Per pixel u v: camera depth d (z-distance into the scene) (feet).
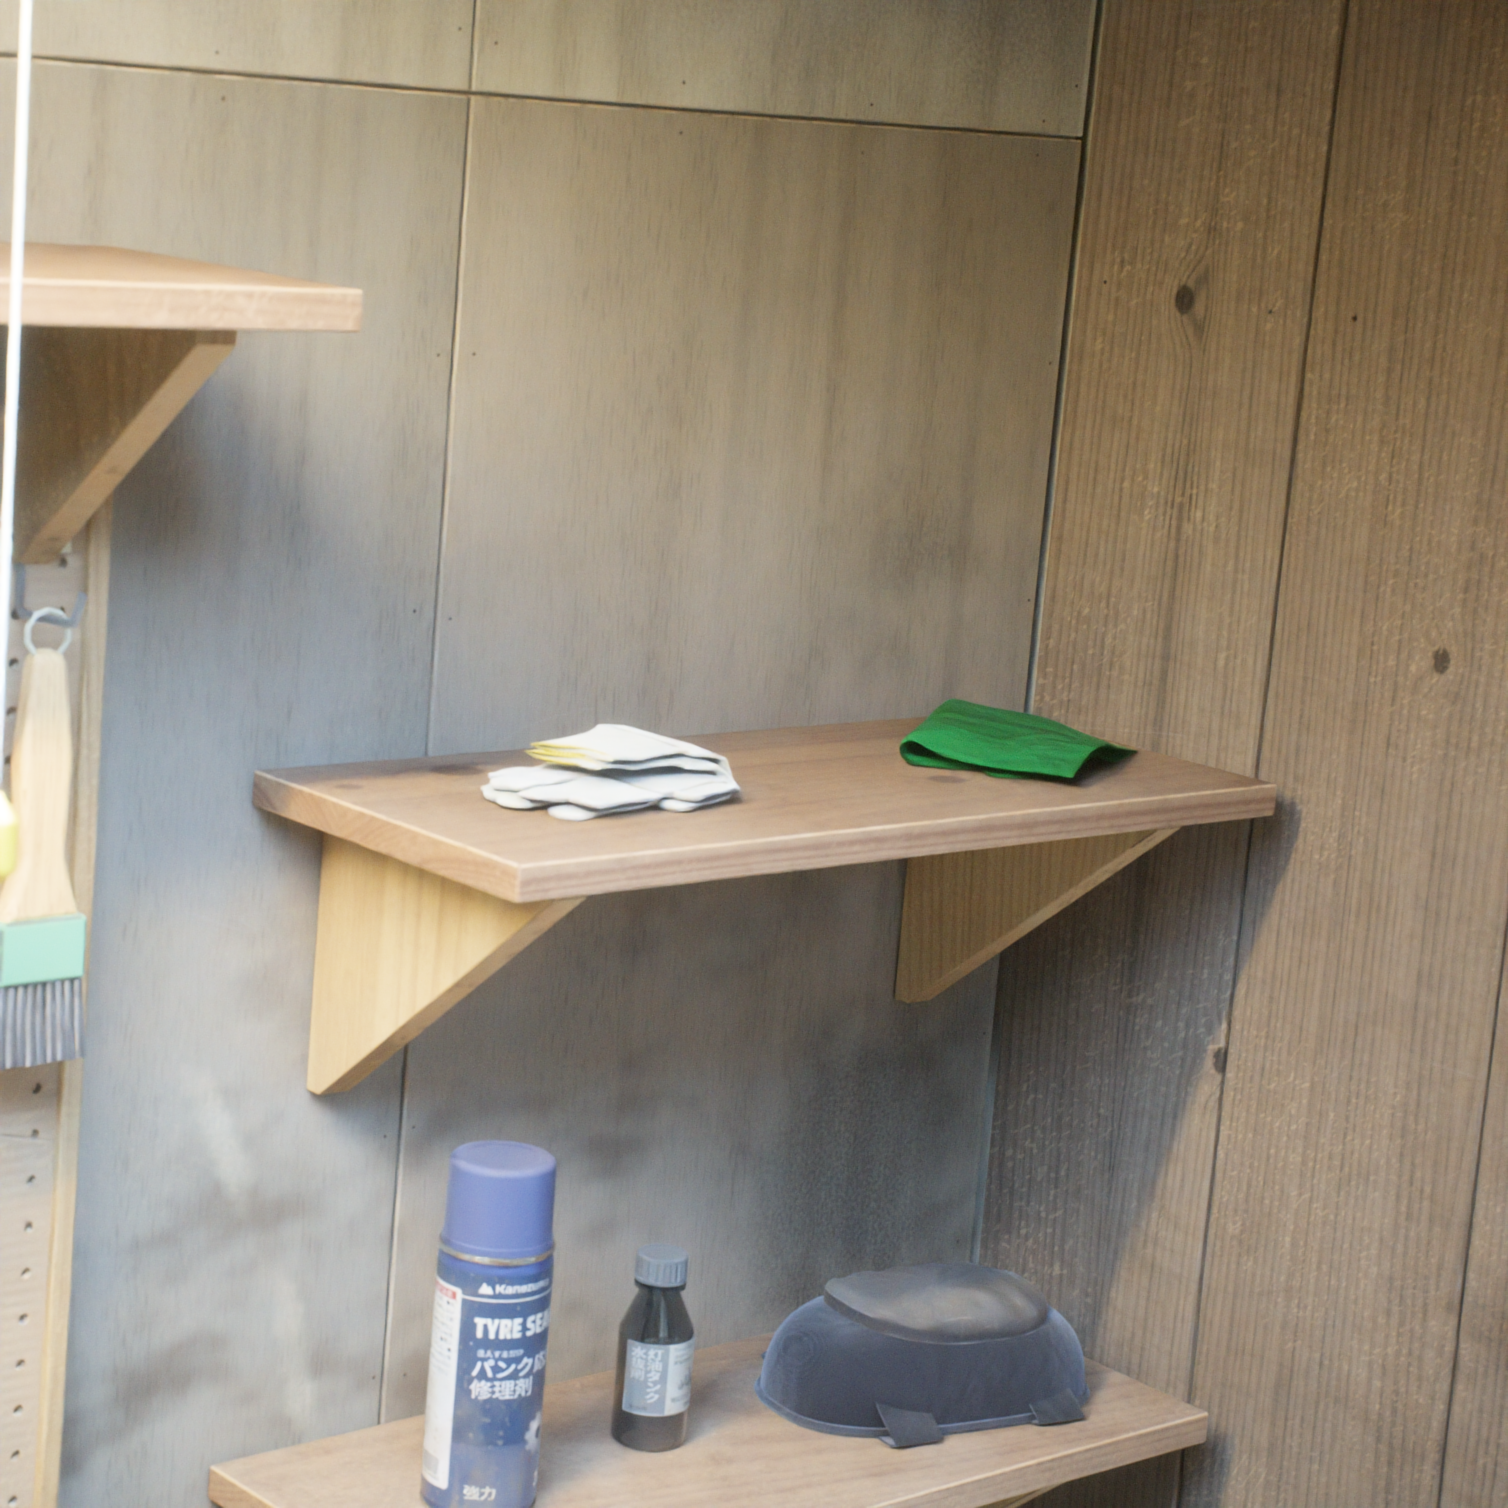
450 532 6.477
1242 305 7.088
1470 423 6.690
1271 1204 7.174
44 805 5.734
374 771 6.345
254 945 6.364
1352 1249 7.024
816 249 6.940
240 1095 6.409
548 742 6.299
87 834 5.927
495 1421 6.311
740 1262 7.346
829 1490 6.627
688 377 6.784
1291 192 6.979
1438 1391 6.887
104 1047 6.194
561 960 6.857
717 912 7.109
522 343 6.503
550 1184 6.298
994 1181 7.767
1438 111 6.707
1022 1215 7.708
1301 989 7.080
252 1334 6.534
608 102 6.557
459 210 6.351
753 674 7.048
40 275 5.074
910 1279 7.154
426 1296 6.795
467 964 6.095
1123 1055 7.453
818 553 7.102
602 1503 6.481
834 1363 6.910
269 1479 6.469
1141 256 7.283
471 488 6.489
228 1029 6.363
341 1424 6.717
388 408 6.331
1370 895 6.934
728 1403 7.012
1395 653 6.853
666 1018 7.072
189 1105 6.339
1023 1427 7.022
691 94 6.655
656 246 6.669
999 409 7.366
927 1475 6.739
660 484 6.790
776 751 6.852
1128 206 7.302
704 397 6.821
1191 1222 7.338
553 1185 6.315
